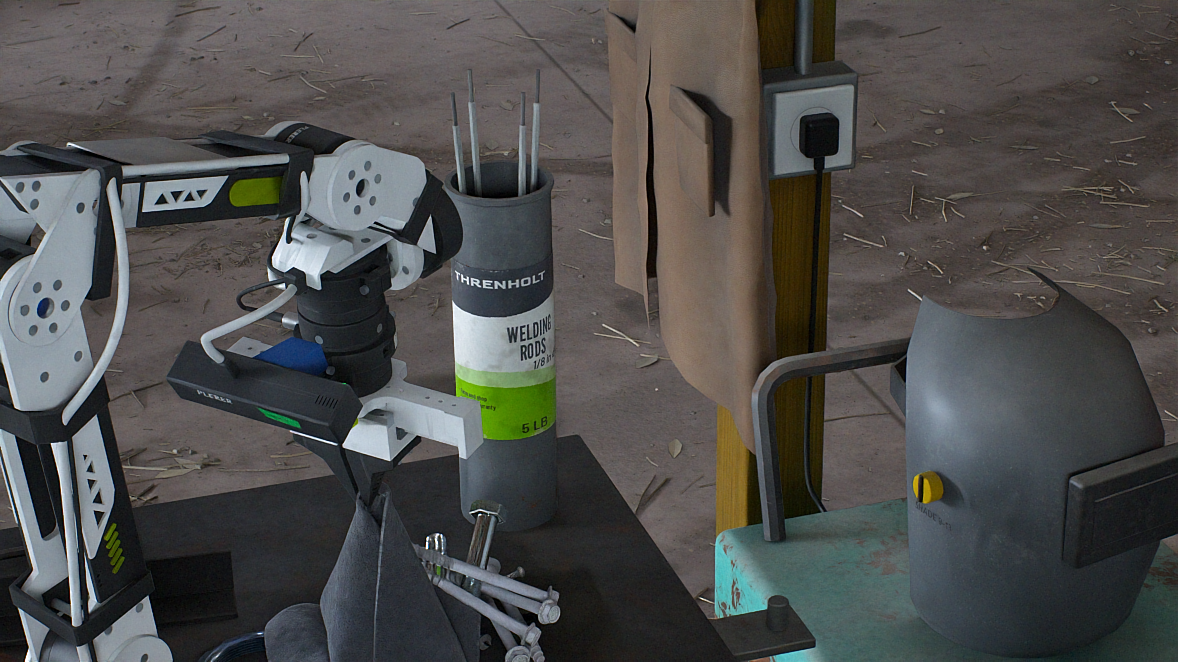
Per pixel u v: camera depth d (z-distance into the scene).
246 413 1.535
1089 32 5.615
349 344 1.576
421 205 1.569
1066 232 4.583
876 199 4.739
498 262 1.812
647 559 1.868
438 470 1.999
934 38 5.591
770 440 2.324
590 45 5.579
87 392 1.356
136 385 4.066
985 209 4.688
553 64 5.466
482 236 1.805
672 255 2.474
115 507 1.434
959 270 4.435
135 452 3.855
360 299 1.564
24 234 1.408
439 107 5.230
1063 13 5.741
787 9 2.423
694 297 2.461
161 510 1.946
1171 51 5.491
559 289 4.385
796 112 2.411
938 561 2.119
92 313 4.322
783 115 2.408
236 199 1.442
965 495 2.069
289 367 1.529
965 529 2.080
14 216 1.392
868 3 5.826
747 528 2.365
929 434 2.086
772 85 2.402
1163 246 4.519
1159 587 2.256
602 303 4.329
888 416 3.929
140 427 3.931
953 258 4.483
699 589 3.465
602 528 1.911
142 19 5.797
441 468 2.002
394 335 1.598
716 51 2.328
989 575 2.081
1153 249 4.507
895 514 2.385
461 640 1.739
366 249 1.561
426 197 1.571
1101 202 4.704
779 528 2.336
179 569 1.811
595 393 4.016
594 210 4.710
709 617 3.399
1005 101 5.216
